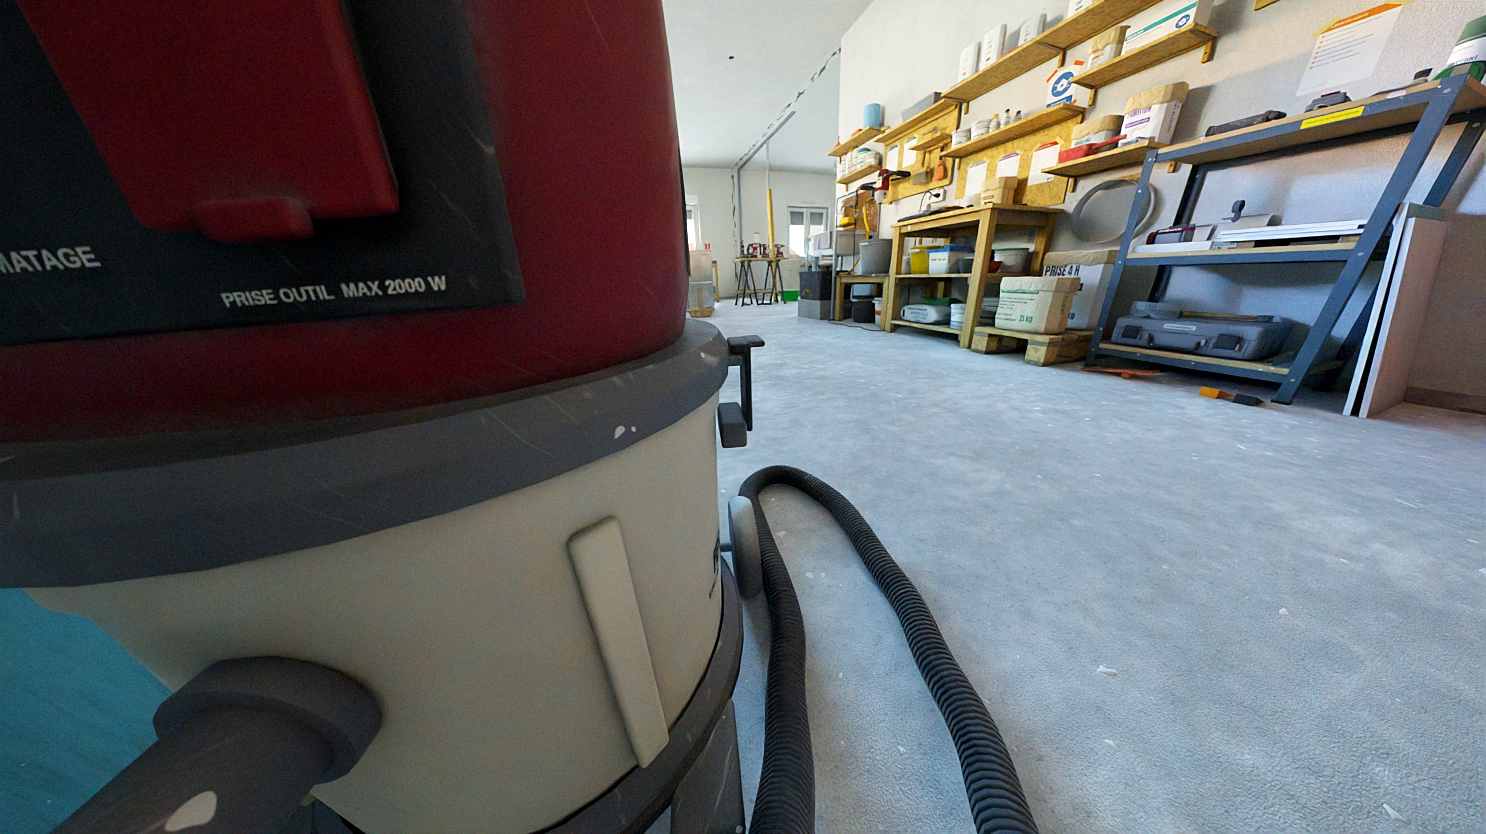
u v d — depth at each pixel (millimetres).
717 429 1040
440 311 95
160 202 62
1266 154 1162
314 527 87
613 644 167
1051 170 1654
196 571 88
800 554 553
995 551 530
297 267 77
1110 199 1634
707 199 7598
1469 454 693
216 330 83
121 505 73
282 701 100
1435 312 924
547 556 139
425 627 120
